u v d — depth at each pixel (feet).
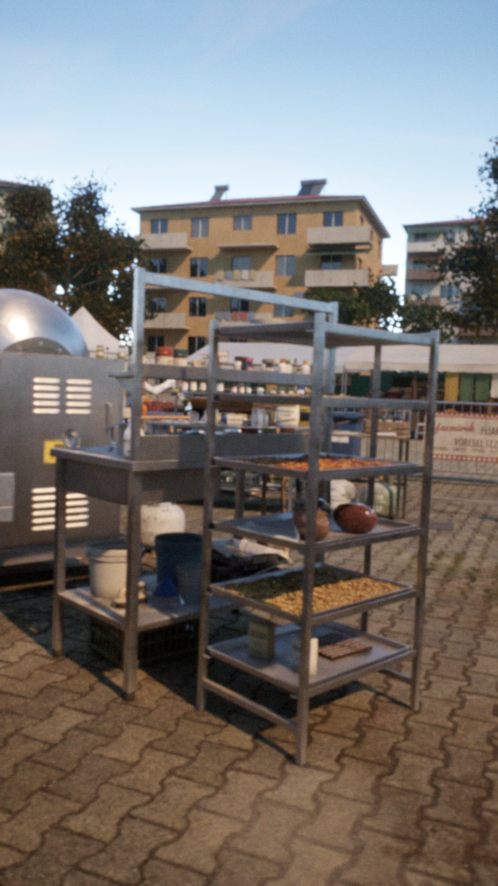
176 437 8.493
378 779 6.910
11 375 11.953
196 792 6.547
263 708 7.502
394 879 5.474
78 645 10.148
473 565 16.043
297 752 7.104
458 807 6.466
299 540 7.605
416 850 5.840
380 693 8.925
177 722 7.927
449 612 12.414
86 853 5.635
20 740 7.380
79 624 11.046
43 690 8.611
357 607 7.555
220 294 8.786
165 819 6.116
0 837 5.789
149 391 28.332
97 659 9.653
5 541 12.118
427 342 8.045
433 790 6.746
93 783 6.632
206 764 7.045
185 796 6.475
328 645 8.511
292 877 5.447
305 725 7.079
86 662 9.534
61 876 5.362
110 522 13.343
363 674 7.721
